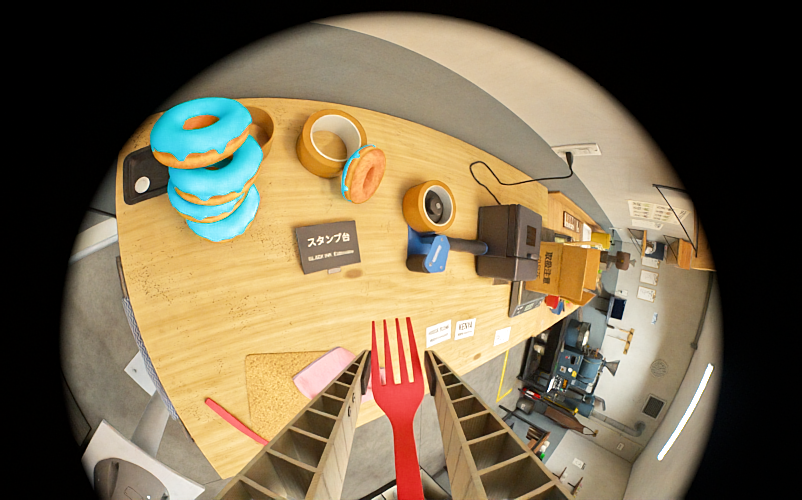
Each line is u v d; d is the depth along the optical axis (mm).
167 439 910
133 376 731
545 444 2525
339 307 403
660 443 1508
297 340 378
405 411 116
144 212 176
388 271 436
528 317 885
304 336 383
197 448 1036
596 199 685
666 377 1713
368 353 118
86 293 481
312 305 374
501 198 560
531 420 3556
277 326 350
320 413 64
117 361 667
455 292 565
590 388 2773
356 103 271
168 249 217
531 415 3671
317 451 55
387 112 309
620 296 2142
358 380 89
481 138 400
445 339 598
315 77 185
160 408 580
